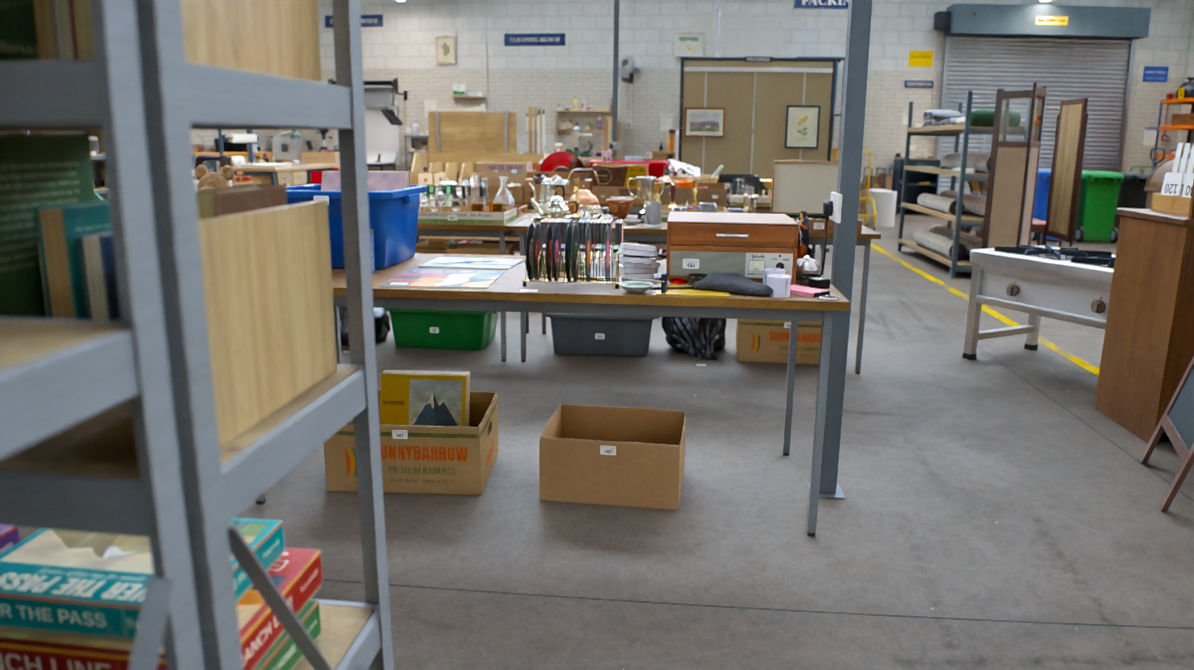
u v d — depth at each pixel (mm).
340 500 2674
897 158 14099
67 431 835
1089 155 13955
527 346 4722
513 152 9544
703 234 2493
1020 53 13718
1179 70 13561
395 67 14892
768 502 2698
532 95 14760
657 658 1869
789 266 2486
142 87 629
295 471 2902
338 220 2676
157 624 639
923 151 14283
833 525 2536
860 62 2453
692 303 2308
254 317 857
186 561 681
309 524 2502
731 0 14072
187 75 665
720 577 2226
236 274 819
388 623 1183
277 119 819
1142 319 3313
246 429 847
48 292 899
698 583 2195
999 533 2482
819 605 2090
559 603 2092
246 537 1036
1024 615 2040
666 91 14512
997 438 3301
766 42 14162
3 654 884
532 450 3135
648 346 4592
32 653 880
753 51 14216
